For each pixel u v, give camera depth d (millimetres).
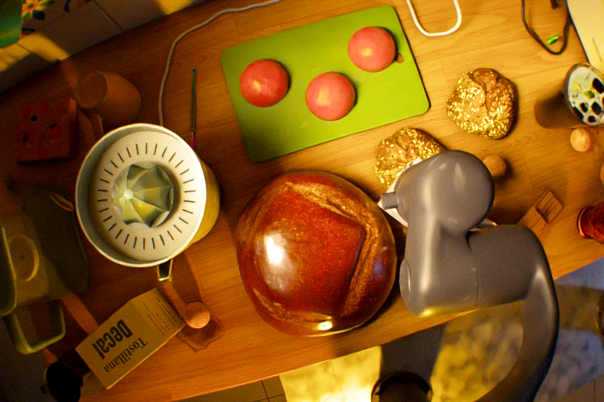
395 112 749
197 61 754
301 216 666
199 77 754
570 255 757
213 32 755
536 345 396
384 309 751
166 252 588
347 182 706
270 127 746
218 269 749
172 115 752
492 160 723
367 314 691
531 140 760
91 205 587
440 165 419
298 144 746
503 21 763
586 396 1605
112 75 665
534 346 399
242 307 748
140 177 544
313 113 741
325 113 727
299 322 677
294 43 749
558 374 949
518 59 762
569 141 761
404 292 439
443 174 418
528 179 758
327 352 749
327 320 676
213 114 753
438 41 760
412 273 430
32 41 630
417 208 434
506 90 723
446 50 760
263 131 745
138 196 536
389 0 760
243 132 745
